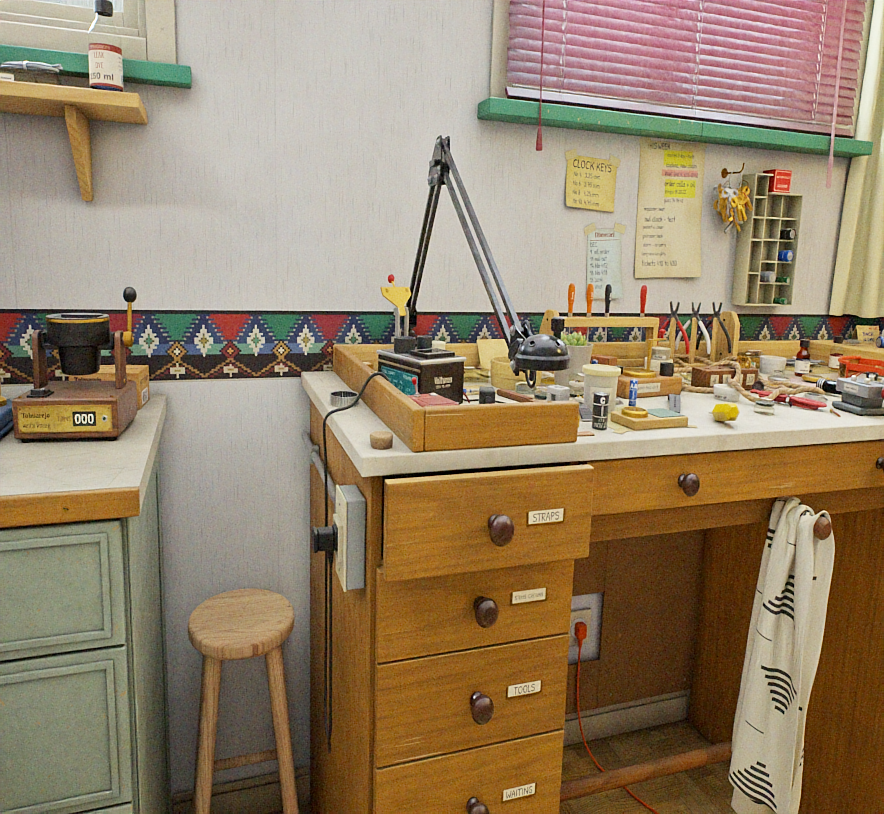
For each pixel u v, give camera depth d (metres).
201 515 1.498
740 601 1.819
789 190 1.817
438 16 1.501
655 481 1.078
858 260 1.975
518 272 1.655
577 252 1.698
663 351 1.574
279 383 1.509
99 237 1.352
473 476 0.930
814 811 1.606
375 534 0.956
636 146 1.707
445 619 0.991
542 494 0.966
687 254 1.797
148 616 1.156
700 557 1.950
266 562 1.561
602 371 1.188
